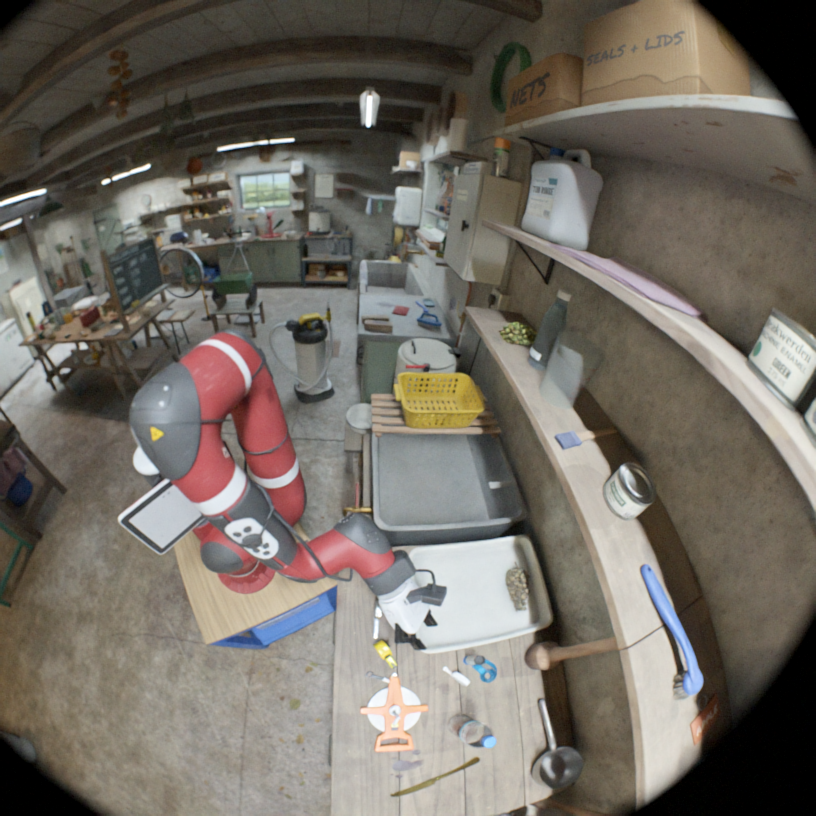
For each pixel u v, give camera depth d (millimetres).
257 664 919
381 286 3195
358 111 2323
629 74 143
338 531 511
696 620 154
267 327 3491
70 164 1623
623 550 295
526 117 442
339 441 2127
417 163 2458
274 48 922
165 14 312
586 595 483
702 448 278
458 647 513
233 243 4091
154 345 3108
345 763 283
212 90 1477
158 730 481
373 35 891
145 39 497
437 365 1380
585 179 417
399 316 1890
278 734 636
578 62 241
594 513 356
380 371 1829
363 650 540
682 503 300
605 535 322
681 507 300
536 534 778
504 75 741
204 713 644
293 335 2168
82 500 1411
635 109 168
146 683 671
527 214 609
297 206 4214
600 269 343
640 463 429
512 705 378
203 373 324
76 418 2018
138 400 265
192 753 439
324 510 1675
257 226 4409
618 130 259
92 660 638
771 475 127
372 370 1824
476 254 1067
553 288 774
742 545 145
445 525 786
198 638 961
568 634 484
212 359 344
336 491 1790
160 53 684
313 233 4256
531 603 609
